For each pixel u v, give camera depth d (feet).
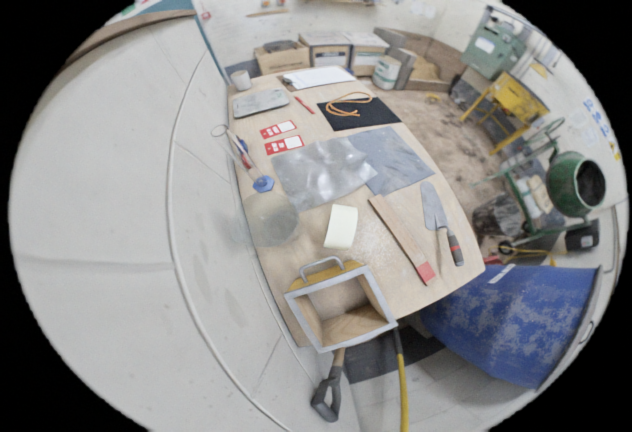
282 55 4.157
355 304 1.180
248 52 4.474
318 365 1.240
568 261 1.395
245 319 0.724
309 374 0.930
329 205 1.454
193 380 0.222
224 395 0.251
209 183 0.979
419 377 1.499
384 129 1.710
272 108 1.830
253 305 0.887
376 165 1.567
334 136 1.675
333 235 1.038
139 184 0.414
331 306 1.178
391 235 1.376
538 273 0.901
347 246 1.072
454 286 1.223
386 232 1.384
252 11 2.344
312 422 0.384
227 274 0.799
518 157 3.793
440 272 1.270
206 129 1.108
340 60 5.002
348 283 1.232
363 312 1.059
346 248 1.094
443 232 1.376
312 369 1.050
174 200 0.600
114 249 0.261
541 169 3.543
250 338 0.654
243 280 0.935
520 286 0.984
